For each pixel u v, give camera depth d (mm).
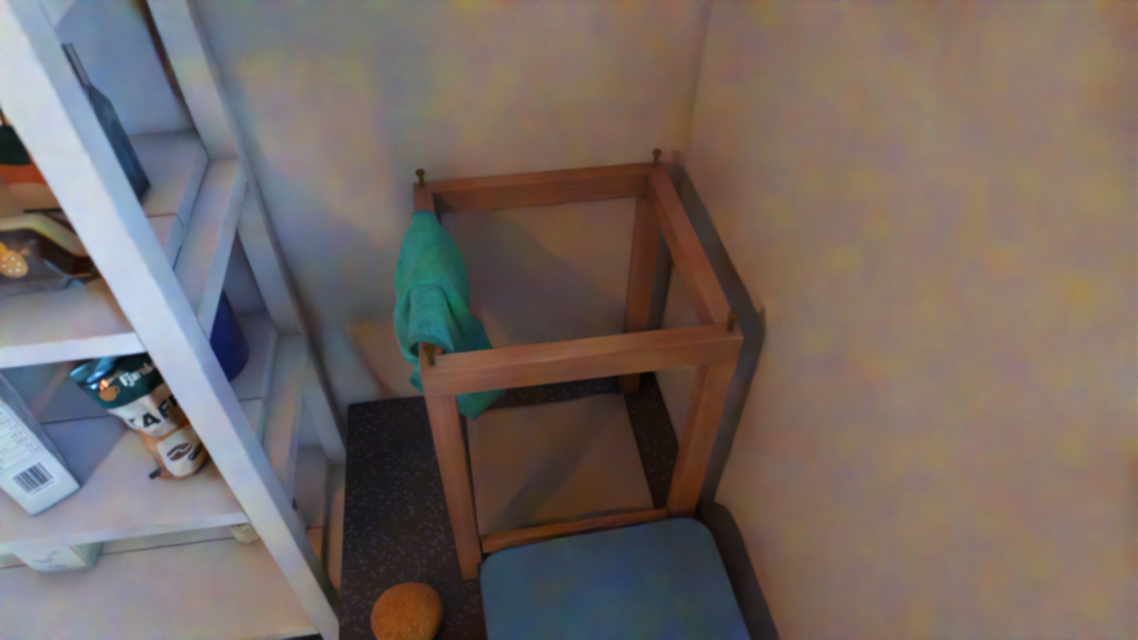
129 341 570
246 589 1038
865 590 580
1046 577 383
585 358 661
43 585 1040
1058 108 341
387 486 1044
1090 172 328
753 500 812
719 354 687
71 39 695
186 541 1090
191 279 642
